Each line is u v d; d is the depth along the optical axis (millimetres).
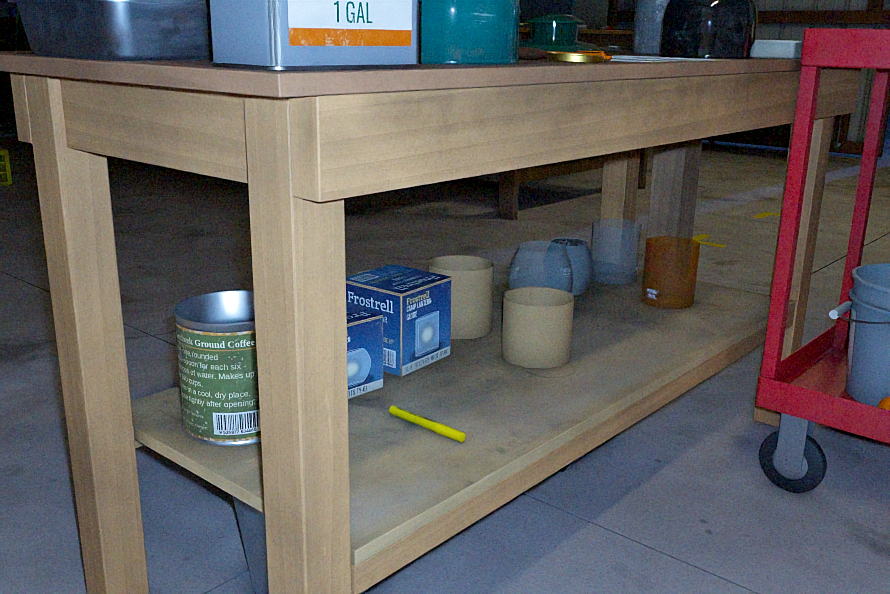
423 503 1032
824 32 1427
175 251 3399
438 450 1164
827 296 2963
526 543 1493
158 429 1209
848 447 1867
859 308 1626
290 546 887
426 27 939
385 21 782
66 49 927
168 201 4374
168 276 3055
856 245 1868
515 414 1278
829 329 1904
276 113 756
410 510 1016
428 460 1136
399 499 1040
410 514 1008
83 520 1222
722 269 3283
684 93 1201
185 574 1391
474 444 1183
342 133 746
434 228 3881
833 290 3035
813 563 1451
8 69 989
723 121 1313
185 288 2918
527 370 1446
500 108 902
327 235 809
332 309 833
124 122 950
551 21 1649
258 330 843
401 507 1022
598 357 1511
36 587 1352
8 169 4706
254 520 1255
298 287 795
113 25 856
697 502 1635
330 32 743
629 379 1416
